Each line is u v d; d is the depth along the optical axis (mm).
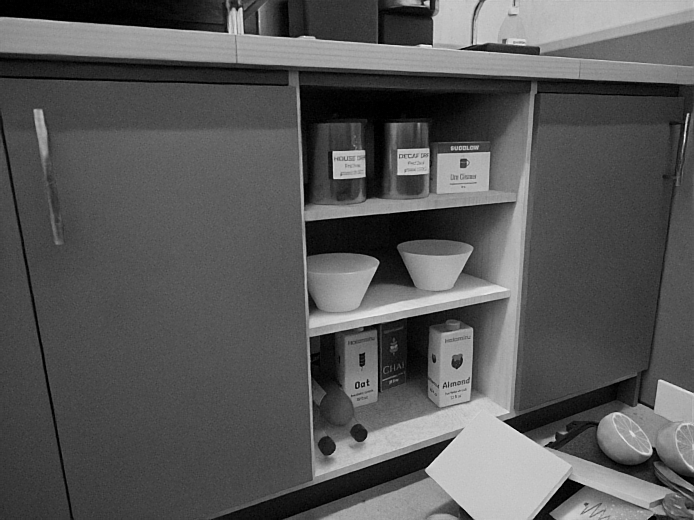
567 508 831
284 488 911
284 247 813
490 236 1154
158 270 733
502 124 1076
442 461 951
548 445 1044
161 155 703
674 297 1285
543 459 827
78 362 711
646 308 1290
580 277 1151
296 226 815
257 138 757
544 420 1309
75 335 702
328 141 892
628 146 1130
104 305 711
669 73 1108
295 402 883
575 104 1032
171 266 740
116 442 758
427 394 1255
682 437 921
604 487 771
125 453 768
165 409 782
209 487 843
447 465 936
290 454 901
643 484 841
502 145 1084
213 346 795
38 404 699
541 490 785
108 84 656
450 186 1079
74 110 646
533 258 1071
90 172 668
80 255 684
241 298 799
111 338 724
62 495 740
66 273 681
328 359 1467
